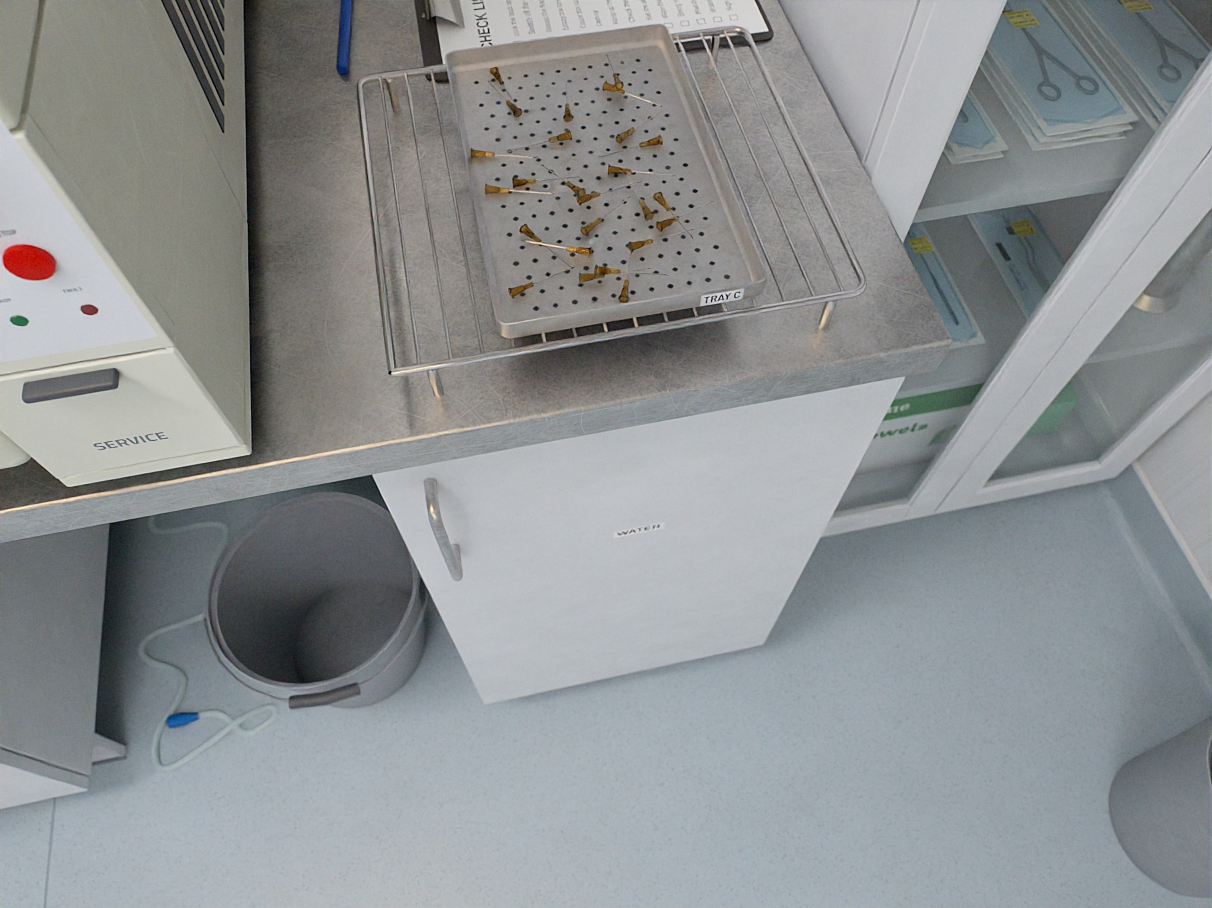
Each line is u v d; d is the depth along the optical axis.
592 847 1.281
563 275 0.603
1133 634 1.445
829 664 1.418
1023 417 1.204
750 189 0.698
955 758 1.346
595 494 0.766
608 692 1.394
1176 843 1.148
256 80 0.761
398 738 1.357
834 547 1.521
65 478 0.530
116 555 1.507
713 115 0.741
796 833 1.291
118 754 1.321
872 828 1.295
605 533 0.843
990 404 1.147
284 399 0.596
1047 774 1.335
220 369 0.519
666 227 0.625
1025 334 1.017
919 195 0.759
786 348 0.619
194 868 1.264
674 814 1.304
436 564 0.820
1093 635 1.444
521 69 0.711
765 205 0.689
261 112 0.740
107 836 1.285
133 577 1.487
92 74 0.410
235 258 0.597
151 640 1.432
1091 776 1.333
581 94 0.696
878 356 0.619
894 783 1.327
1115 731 1.367
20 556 1.160
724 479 0.796
